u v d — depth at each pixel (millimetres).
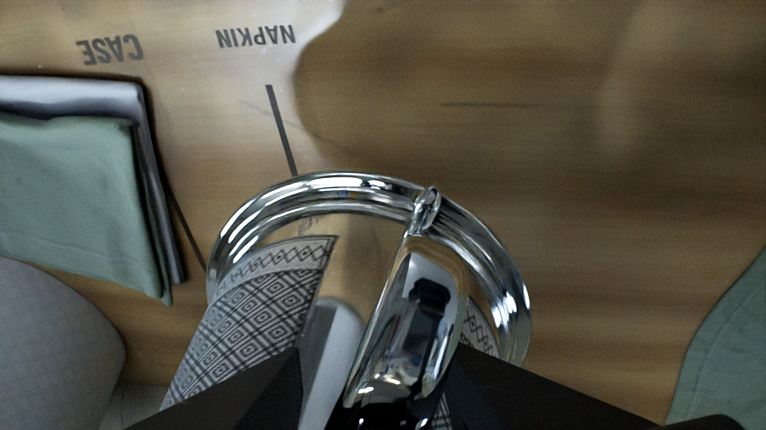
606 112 233
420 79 238
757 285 279
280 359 125
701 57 208
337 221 195
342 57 236
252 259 194
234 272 196
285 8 225
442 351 108
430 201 178
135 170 270
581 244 282
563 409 92
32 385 337
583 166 252
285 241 193
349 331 161
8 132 263
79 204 295
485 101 239
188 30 237
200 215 310
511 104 238
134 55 248
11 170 286
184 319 378
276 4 224
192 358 169
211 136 273
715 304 295
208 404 102
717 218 258
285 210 205
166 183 298
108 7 233
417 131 255
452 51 227
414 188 200
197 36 238
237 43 238
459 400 119
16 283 360
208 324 179
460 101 241
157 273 320
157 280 323
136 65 252
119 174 275
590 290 302
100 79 260
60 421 346
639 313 308
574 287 302
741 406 352
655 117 230
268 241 197
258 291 176
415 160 265
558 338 332
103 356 388
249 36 235
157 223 305
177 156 285
